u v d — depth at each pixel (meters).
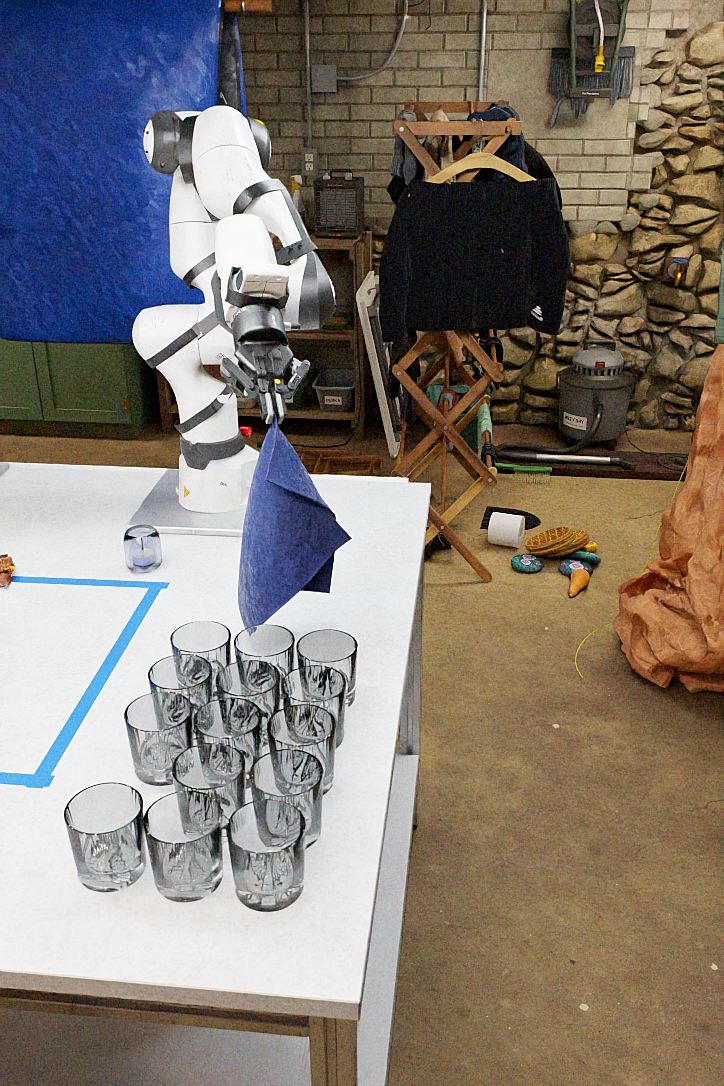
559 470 4.501
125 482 2.200
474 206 3.090
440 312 3.205
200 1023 1.088
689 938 2.246
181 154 1.708
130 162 2.739
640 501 4.269
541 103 4.499
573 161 4.585
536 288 3.248
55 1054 1.743
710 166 4.542
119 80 2.684
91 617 1.701
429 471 4.572
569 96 4.332
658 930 2.266
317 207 4.627
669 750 2.819
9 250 2.949
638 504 4.243
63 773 1.349
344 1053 1.082
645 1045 2.015
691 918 2.296
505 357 4.947
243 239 1.496
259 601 1.505
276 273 1.423
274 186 1.649
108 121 2.723
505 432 4.996
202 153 1.662
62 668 1.568
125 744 1.401
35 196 2.867
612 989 2.130
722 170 4.589
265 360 1.440
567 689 3.077
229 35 2.779
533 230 3.170
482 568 3.648
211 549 1.917
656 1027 2.051
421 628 2.283
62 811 1.284
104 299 2.915
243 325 1.442
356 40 4.486
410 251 3.126
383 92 4.564
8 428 5.030
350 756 1.374
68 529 1.998
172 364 1.908
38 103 2.756
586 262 4.816
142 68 2.668
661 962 2.190
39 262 2.947
